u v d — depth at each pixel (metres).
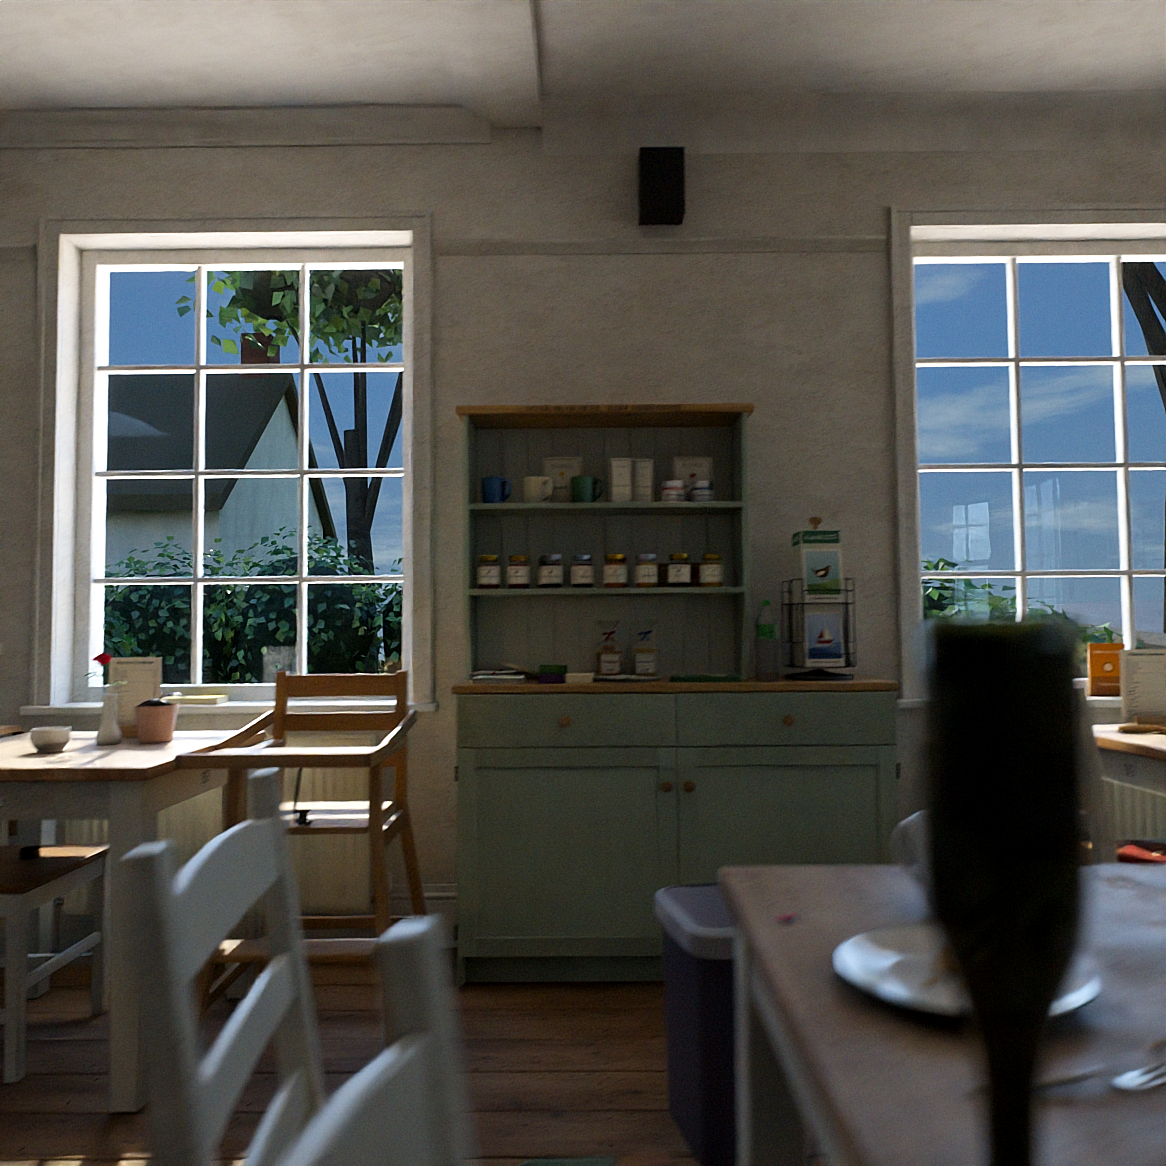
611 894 2.671
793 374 3.098
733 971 1.748
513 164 3.138
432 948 0.460
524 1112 1.979
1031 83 2.963
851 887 1.050
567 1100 2.027
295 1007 0.951
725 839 2.677
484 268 3.121
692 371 3.100
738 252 3.117
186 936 0.674
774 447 3.086
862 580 3.063
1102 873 1.100
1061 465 3.201
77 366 3.214
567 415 2.899
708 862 2.674
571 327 3.110
